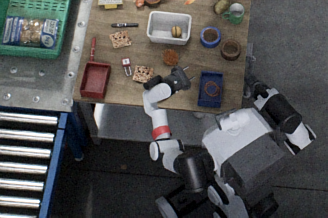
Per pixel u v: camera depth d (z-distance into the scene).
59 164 3.643
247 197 3.113
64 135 3.717
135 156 4.236
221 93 3.618
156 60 3.662
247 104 4.461
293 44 4.686
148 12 3.781
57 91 3.725
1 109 3.713
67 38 3.867
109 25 3.723
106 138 4.091
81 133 3.992
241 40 3.765
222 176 2.917
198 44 3.728
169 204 3.935
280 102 2.992
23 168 3.521
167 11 3.796
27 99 3.689
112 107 4.149
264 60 4.611
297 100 4.510
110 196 4.115
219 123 2.822
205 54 3.706
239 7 3.785
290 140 3.129
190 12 3.808
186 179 2.834
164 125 3.134
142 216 4.084
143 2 3.768
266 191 3.150
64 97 3.715
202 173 2.843
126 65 3.613
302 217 4.179
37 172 3.527
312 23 4.772
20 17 3.824
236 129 2.875
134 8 3.783
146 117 4.144
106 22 3.729
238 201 3.727
